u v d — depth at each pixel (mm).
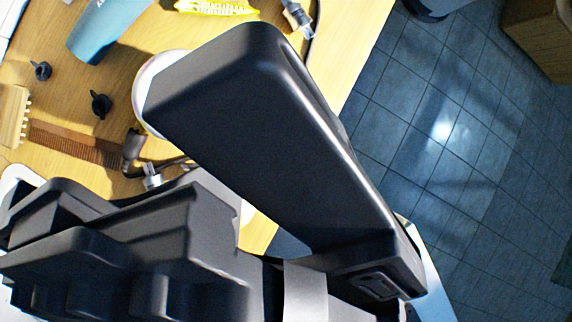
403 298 101
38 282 55
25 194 75
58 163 435
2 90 412
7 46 405
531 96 1420
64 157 435
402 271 77
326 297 53
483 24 1357
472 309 1507
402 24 1322
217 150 50
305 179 56
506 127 1417
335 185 58
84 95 430
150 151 447
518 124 1424
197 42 439
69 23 415
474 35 1357
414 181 1392
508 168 1440
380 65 1330
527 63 1401
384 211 67
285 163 53
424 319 531
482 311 1520
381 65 1330
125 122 440
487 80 1384
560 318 1648
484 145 1412
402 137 1368
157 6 428
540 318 1606
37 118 424
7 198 76
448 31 1343
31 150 428
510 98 1406
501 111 1406
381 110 1348
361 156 1358
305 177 56
